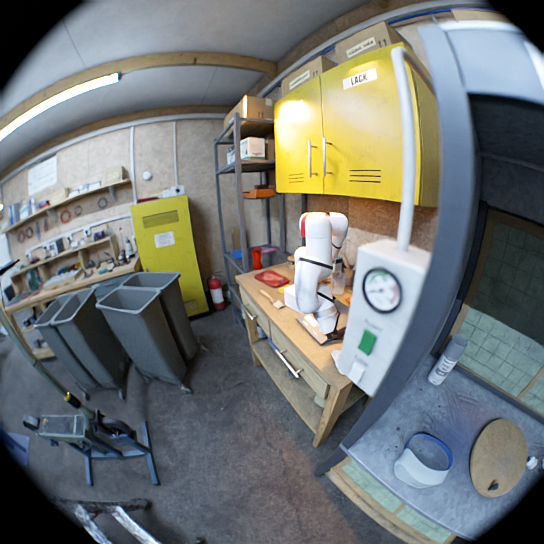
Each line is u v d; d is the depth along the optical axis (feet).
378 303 0.707
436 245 0.440
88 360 2.660
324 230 1.713
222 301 7.575
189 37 1.795
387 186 1.738
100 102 2.671
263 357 4.206
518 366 0.763
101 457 1.345
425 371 1.662
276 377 3.668
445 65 0.184
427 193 1.560
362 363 0.852
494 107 0.296
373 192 1.914
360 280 0.780
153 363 3.524
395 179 1.630
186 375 4.564
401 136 1.387
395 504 0.898
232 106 6.625
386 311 0.661
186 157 6.123
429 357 1.836
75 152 3.314
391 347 0.685
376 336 0.744
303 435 3.127
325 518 1.227
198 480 1.892
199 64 2.719
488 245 1.145
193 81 3.921
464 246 0.368
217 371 4.837
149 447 2.228
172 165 5.949
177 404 3.622
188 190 6.664
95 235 4.618
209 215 7.492
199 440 2.825
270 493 1.837
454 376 1.451
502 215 0.942
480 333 1.285
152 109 4.884
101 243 5.215
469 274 1.363
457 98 0.223
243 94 5.627
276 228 6.044
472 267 1.323
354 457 0.986
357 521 1.022
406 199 0.604
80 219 4.379
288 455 2.679
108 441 1.897
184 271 6.190
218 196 5.106
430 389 1.421
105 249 5.381
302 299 1.790
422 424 1.086
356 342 0.871
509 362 0.888
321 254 1.762
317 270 1.715
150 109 4.834
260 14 1.489
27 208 2.304
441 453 0.722
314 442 2.740
